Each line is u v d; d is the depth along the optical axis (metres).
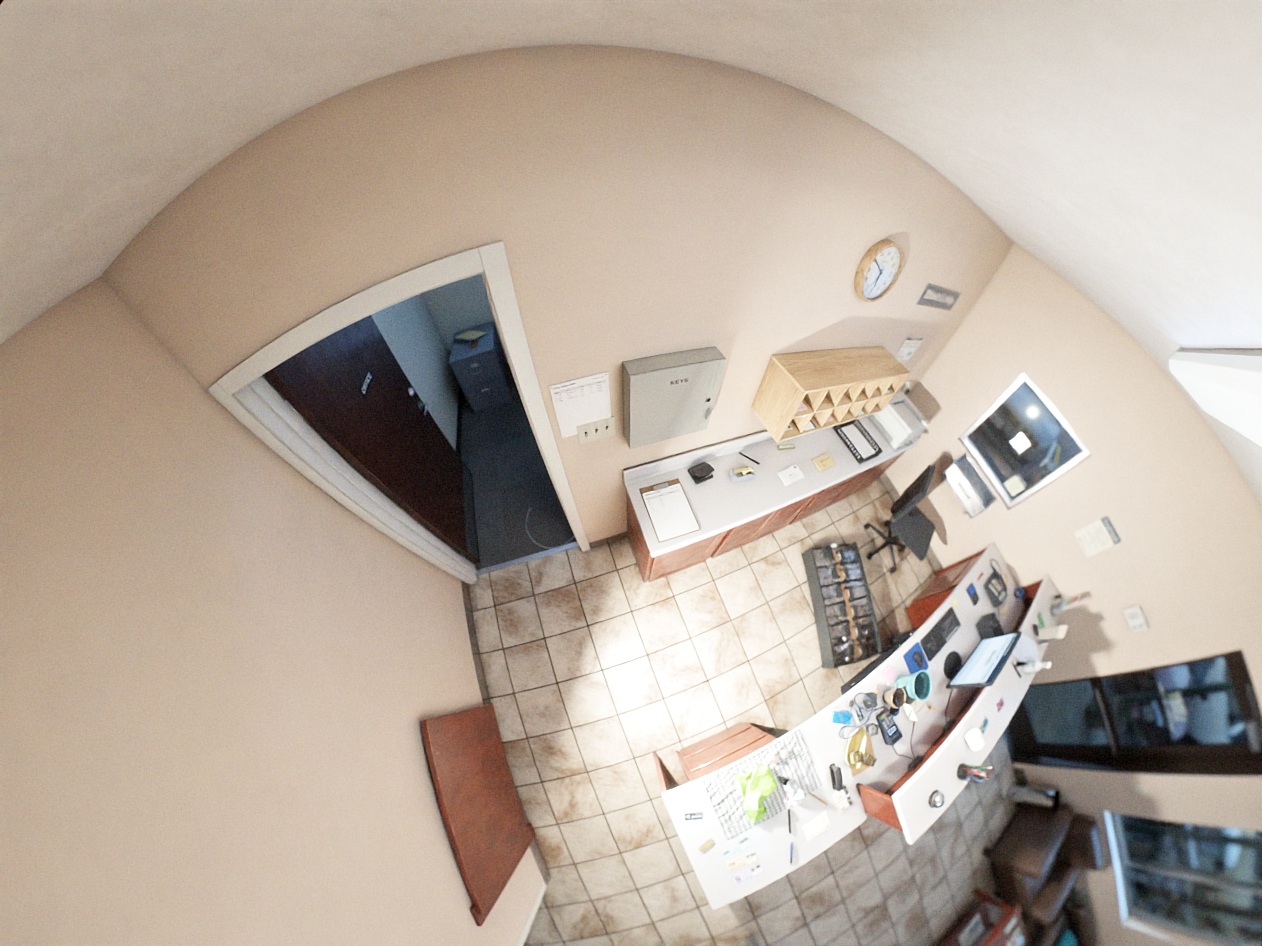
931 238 0.773
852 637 1.819
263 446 0.593
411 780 0.724
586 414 1.164
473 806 0.897
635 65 0.289
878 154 0.479
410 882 0.393
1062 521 0.940
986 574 1.393
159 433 0.222
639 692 1.805
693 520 1.537
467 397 2.904
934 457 2.021
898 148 0.450
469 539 2.164
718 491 1.631
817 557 2.165
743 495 1.621
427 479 1.705
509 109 0.313
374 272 0.468
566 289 0.728
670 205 0.599
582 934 0.785
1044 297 0.741
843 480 1.725
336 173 0.260
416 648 1.213
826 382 1.133
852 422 1.952
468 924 0.411
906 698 1.071
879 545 2.345
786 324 1.079
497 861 0.772
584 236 0.617
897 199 0.619
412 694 1.023
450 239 0.499
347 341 0.993
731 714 1.710
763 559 2.308
